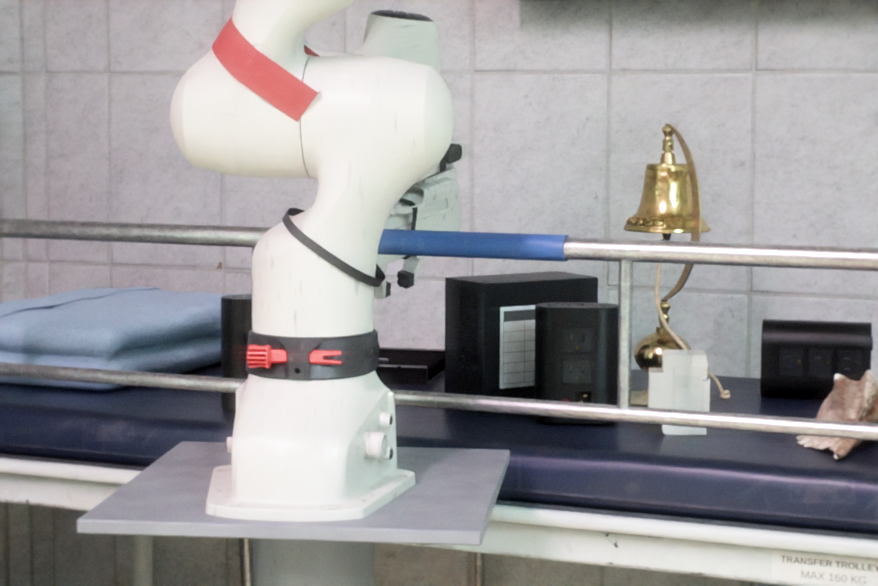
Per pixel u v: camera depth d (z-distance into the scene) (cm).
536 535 177.2
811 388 205.1
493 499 152.5
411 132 149.7
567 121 242.5
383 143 149.8
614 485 173.9
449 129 152.5
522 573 251.0
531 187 245.3
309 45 182.8
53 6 272.0
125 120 268.9
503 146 246.4
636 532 171.2
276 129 150.4
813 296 232.1
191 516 144.8
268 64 148.7
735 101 233.6
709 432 185.3
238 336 195.4
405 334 254.5
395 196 153.5
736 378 223.8
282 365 151.0
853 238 229.3
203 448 173.4
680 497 171.4
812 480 166.7
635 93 238.6
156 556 273.8
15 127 274.9
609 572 246.0
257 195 261.6
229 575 269.1
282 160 152.1
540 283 199.2
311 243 150.8
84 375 189.9
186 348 223.6
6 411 200.8
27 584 282.0
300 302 151.6
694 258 163.3
